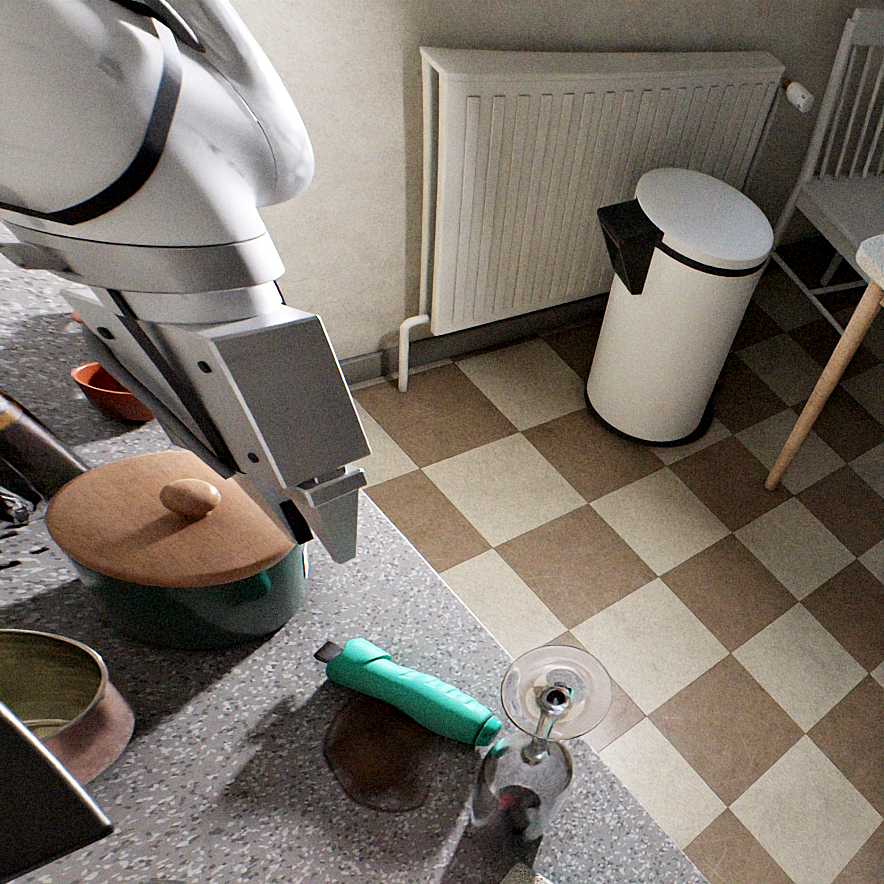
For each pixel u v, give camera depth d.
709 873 1.541
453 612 0.677
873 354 2.774
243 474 0.508
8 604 0.575
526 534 1.804
